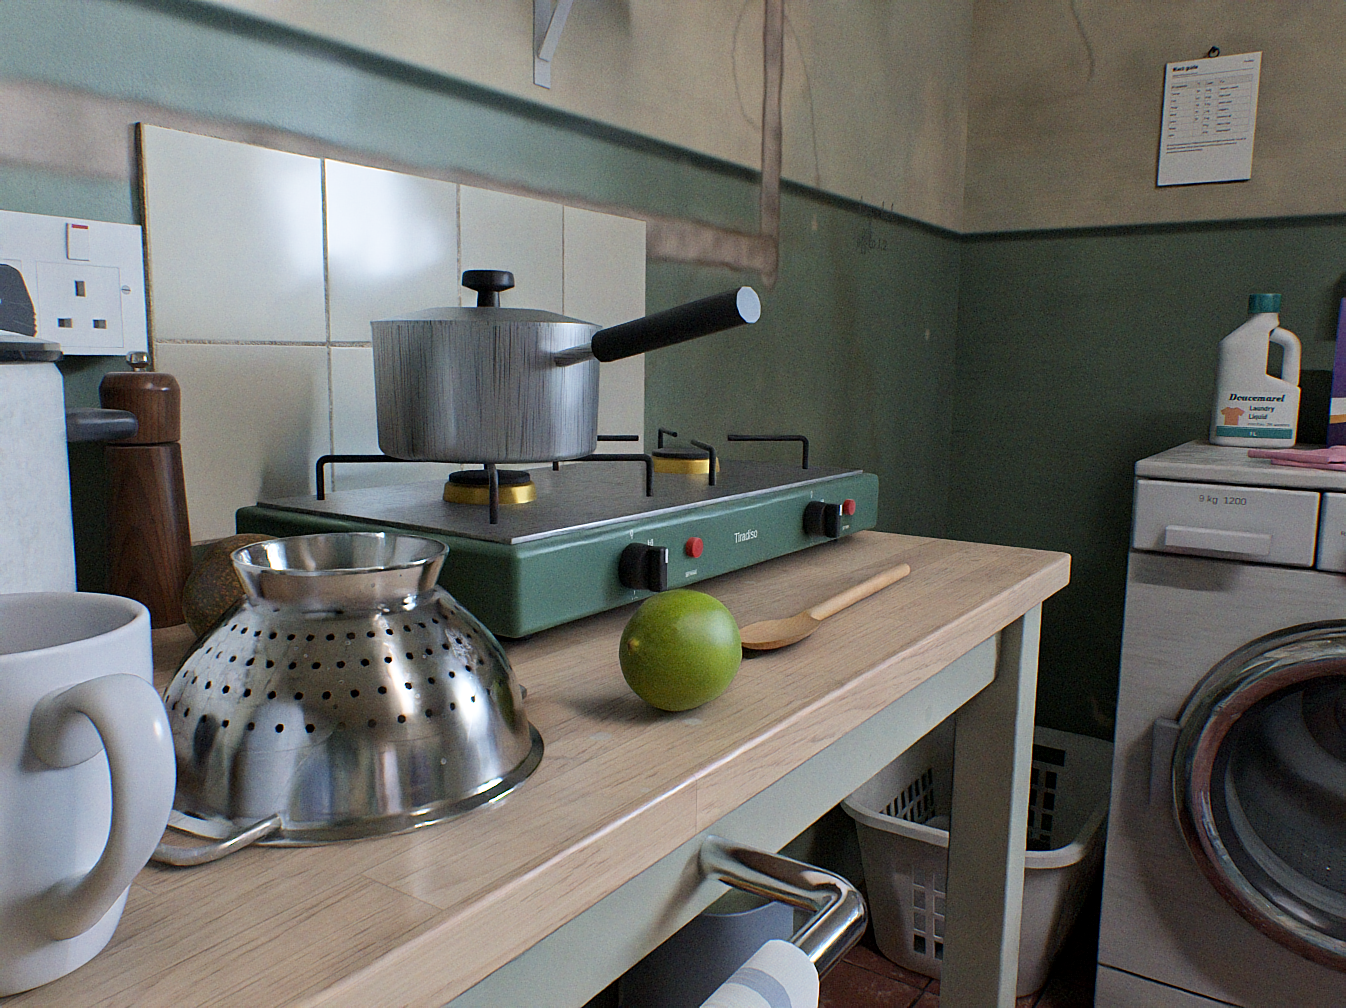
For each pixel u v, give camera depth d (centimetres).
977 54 206.2
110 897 28.7
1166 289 192.0
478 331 70.9
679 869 53.3
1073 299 201.2
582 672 60.6
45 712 27.5
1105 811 168.0
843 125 163.7
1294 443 165.9
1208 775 137.6
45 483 46.0
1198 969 144.9
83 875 29.1
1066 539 206.8
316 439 87.1
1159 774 142.1
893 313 186.8
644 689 51.8
